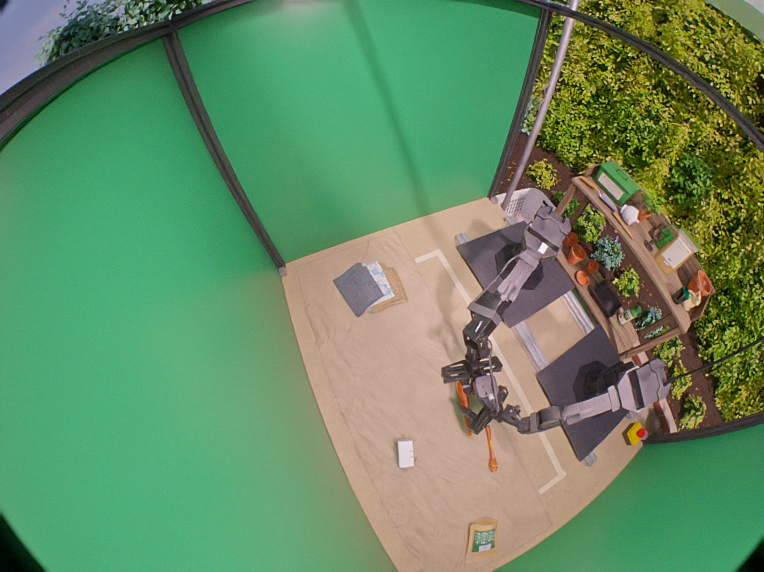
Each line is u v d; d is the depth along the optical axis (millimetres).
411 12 446
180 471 137
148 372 166
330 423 712
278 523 215
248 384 374
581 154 2307
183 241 322
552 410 454
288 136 618
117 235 173
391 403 750
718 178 1029
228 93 450
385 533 511
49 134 69
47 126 64
